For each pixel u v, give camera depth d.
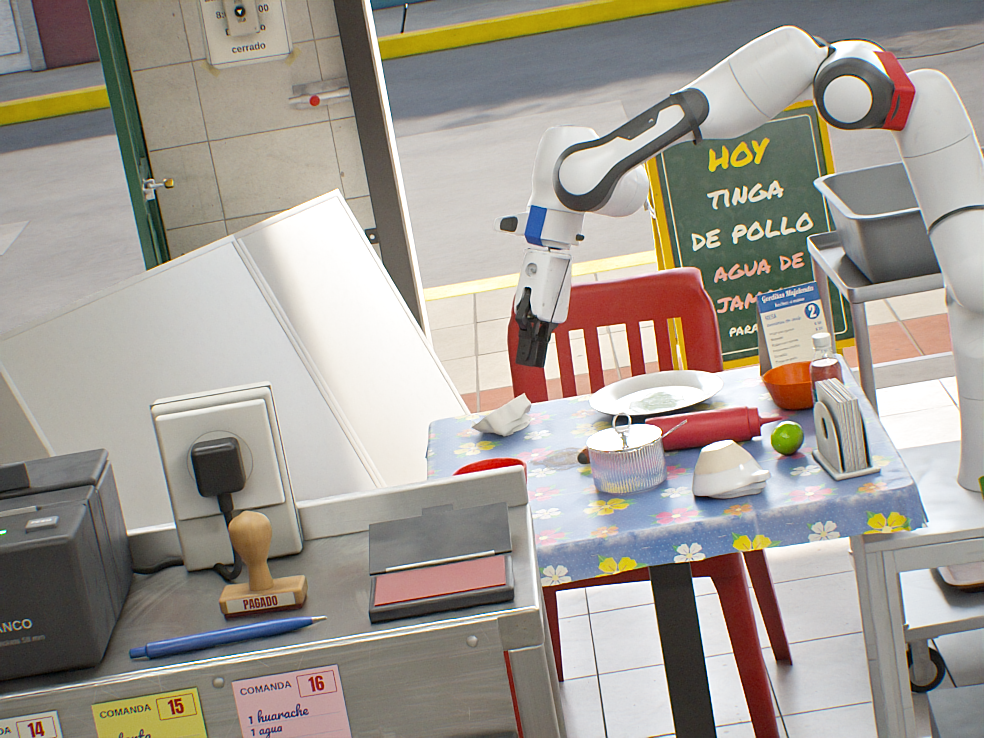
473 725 1.705
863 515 3.379
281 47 5.976
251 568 1.760
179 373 5.098
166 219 6.096
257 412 1.827
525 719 1.711
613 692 4.716
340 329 5.472
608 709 4.644
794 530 3.383
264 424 1.830
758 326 3.937
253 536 1.744
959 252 3.459
